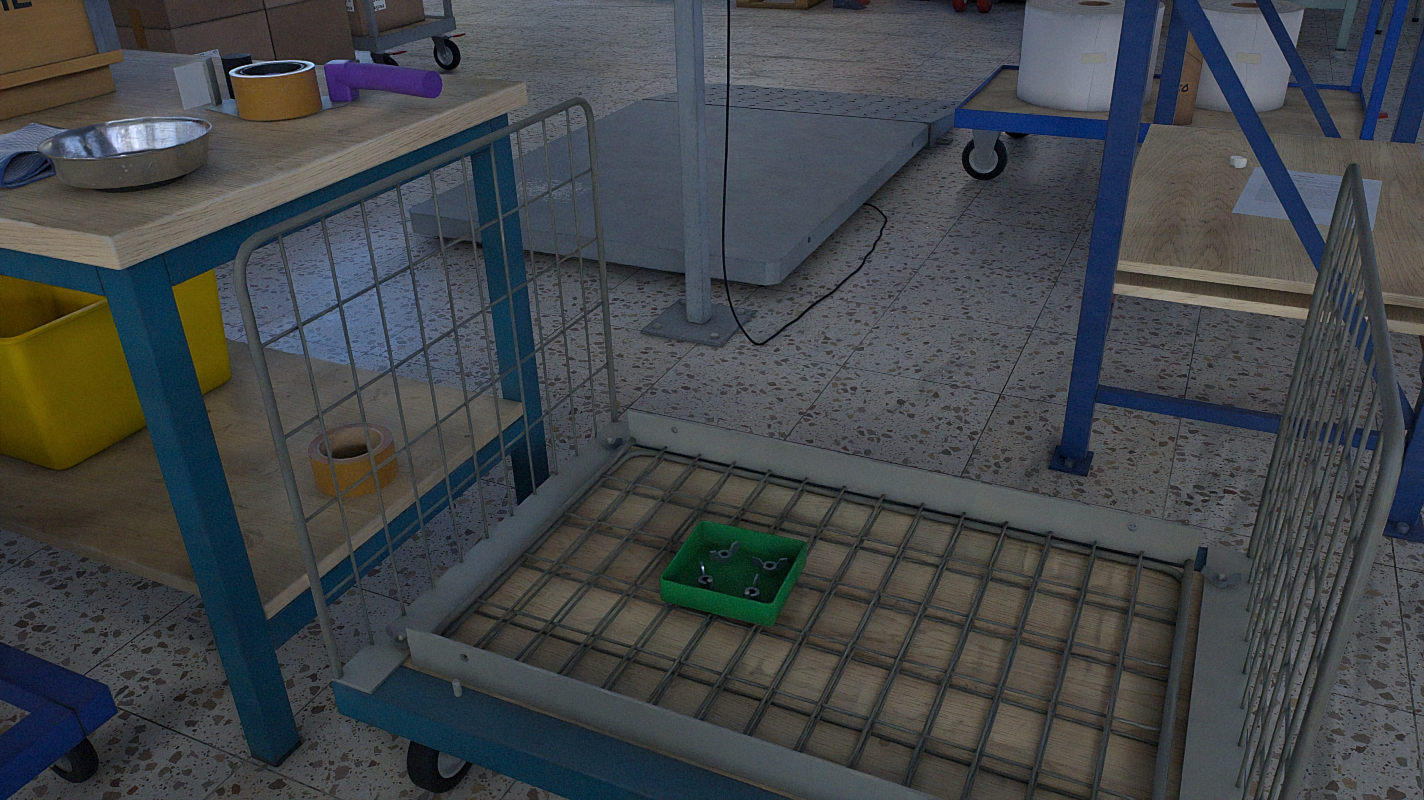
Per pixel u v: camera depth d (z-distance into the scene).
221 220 1.002
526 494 1.649
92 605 1.500
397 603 1.486
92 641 1.434
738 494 1.386
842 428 1.870
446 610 1.190
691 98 2.024
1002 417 1.888
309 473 1.407
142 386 1.012
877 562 1.254
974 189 3.001
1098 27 2.836
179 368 1.014
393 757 1.242
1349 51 4.449
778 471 1.401
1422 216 1.801
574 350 2.171
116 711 1.152
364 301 2.421
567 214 2.655
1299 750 0.669
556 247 1.327
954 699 1.059
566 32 5.330
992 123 2.937
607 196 2.770
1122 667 1.083
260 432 1.506
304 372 1.666
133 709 1.321
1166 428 1.840
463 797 1.189
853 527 1.316
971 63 4.444
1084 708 1.025
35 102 1.309
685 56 1.991
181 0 3.404
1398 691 1.290
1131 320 2.223
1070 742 1.007
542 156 3.111
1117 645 1.120
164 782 1.219
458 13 5.937
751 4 5.823
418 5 4.507
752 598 1.162
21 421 1.399
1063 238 2.648
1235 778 0.957
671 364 2.104
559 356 2.149
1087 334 1.648
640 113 3.523
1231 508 1.629
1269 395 1.931
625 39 5.123
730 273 2.386
